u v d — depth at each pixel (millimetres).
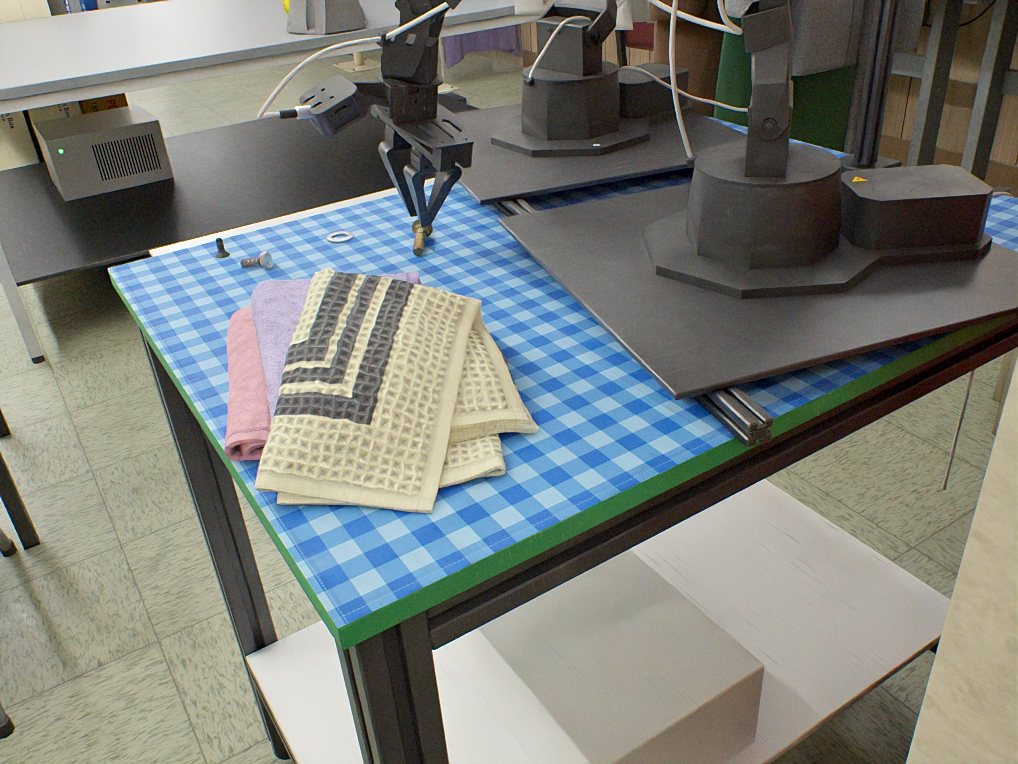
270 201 2797
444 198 872
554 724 915
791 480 1801
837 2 1588
